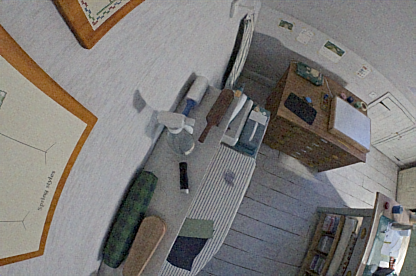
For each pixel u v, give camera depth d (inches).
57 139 6.20
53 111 5.46
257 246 66.50
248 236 67.66
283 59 69.10
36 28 3.24
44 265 6.60
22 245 4.39
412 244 44.62
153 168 20.31
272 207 71.92
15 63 2.83
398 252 32.82
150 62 12.29
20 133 4.04
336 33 42.42
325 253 58.43
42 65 4.41
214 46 25.75
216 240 35.13
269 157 78.39
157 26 10.58
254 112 39.01
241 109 39.00
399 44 23.01
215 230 35.77
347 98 54.73
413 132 53.73
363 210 44.11
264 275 62.54
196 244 34.58
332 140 49.20
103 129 10.46
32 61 3.51
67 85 6.23
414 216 34.64
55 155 6.34
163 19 10.71
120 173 15.16
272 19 53.34
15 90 3.25
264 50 69.39
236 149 42.51
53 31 4.07
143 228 16.73
